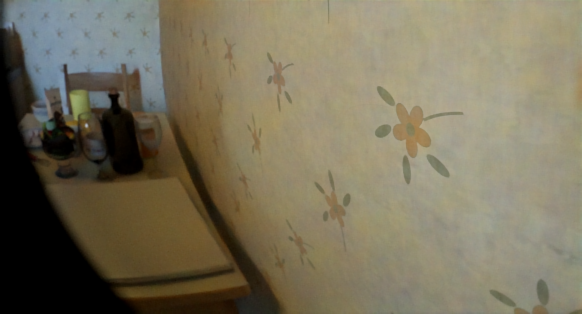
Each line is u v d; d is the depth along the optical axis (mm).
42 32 1123
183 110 937
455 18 174
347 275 257
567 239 128
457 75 173
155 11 1607
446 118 178
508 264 148
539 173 140
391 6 207
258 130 381
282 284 401
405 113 199
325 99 262
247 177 440
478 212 162
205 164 720
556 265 130
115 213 460
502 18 155
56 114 643
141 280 319
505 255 149
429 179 186
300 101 293
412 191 196
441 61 180
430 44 185
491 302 153
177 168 778
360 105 229
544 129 140
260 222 424
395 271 209
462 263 168
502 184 153
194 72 702
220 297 380
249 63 390
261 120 370
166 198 589
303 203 305
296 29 294
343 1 242
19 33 1006
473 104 166
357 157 234
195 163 871
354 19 233
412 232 196
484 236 159
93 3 1357
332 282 280
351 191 242
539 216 139
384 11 211
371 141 222
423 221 189
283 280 393
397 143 204
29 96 1021
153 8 1599
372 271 229
